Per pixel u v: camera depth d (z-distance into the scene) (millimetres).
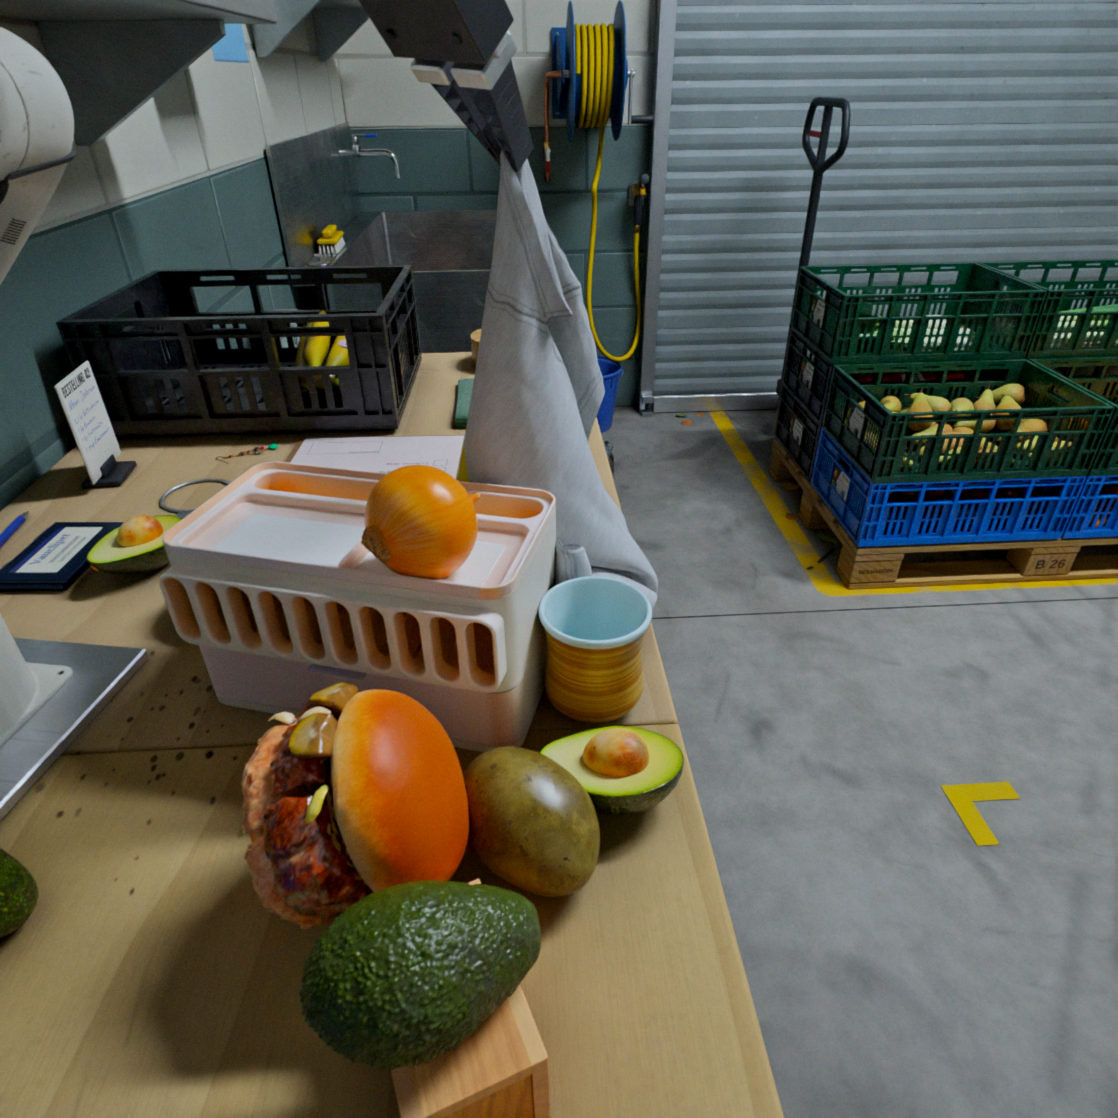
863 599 2175
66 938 421
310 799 359
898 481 2024
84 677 589
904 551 2152
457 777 409
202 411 984
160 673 609
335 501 558
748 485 2785
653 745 492
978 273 2473
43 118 409
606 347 3294
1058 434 1986
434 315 2061
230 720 563
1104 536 2165
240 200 1657
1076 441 2001
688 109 2784
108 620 669
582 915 430
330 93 2550
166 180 1304
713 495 2721
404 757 371
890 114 2828
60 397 811
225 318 922
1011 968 1277
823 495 2375
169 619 670
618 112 2534
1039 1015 1213
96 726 559
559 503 580
